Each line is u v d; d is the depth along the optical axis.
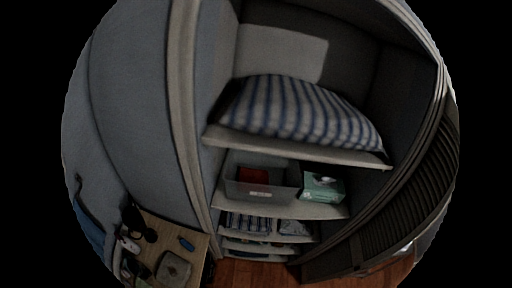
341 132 0.407
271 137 0.470
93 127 0.395
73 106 0.211
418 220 0.313
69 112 0.182
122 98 0.343
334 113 0.427
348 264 0.672
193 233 0.772
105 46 0.223
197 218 0.717
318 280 0.887
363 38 0.512
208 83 0.407
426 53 0.185
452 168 0.162
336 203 0.712
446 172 0.206
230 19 0.419
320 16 0.493
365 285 0.928
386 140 0.516
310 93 0.501
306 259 1.140
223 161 0.857
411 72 0.336
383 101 0.546
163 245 0.644
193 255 0.657
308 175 0.749
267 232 0.866
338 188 0.698
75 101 0.221
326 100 0.491
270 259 1.315
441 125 0.273
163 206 0.705
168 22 0.231
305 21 0.520
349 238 0.786
